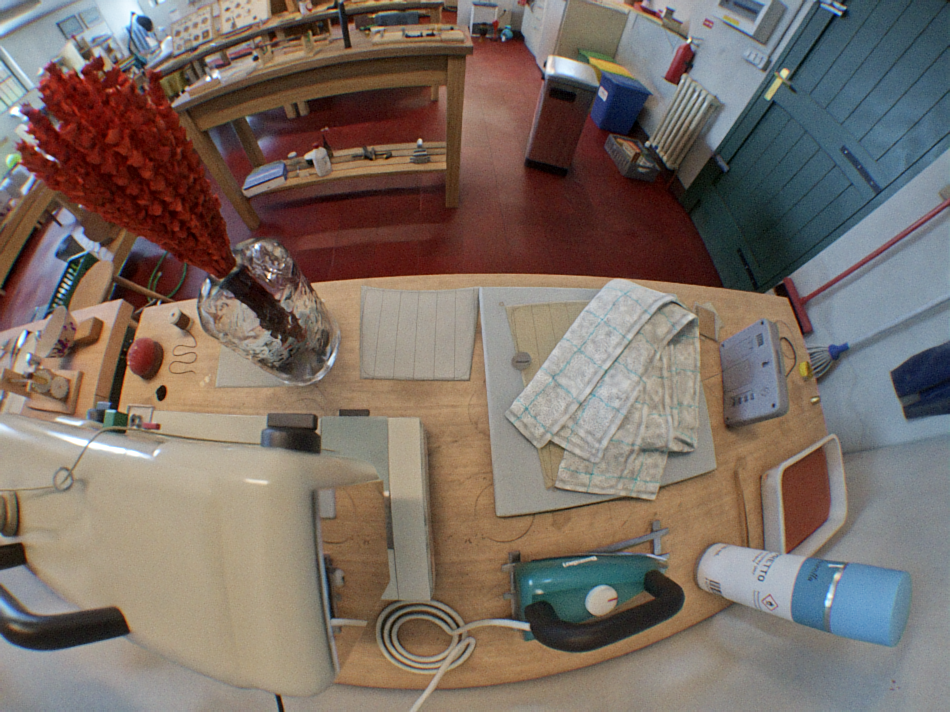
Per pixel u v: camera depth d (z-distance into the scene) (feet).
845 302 2.150
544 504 0.915
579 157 5.531
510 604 0.822
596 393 0.947
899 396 1.266
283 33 3.594
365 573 0.344
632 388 0.897
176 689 0.337
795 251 2.875
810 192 2.388
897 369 1.367
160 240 0.371
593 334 1.019
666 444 0.871
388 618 0.765
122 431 0.330
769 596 0.488
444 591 0.829
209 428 0.755
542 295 1.183
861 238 1.756
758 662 0.417
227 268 0.565
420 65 2.413
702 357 1.204
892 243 1.288
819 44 1.214
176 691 0.329
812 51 1.369
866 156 1.349
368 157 4.055
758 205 3.435
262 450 0.257
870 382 1.811
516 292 1.178
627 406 0.877
